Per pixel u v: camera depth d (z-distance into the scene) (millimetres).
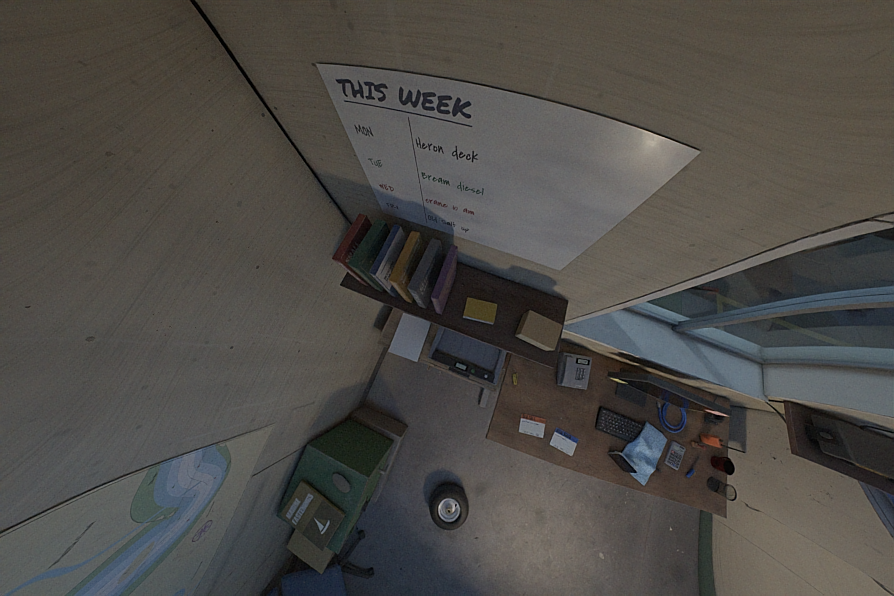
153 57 250
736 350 944
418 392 1930
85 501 323
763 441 1088
